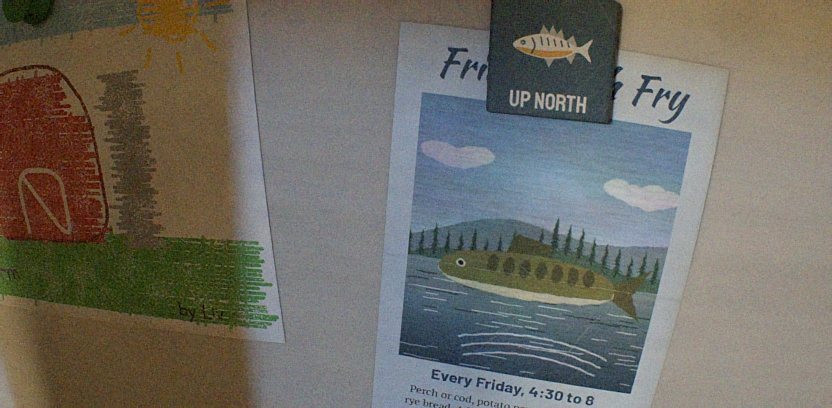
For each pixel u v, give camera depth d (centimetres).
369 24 30.3
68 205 37.5
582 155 30.0
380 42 30.5
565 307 32.4
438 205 32.2
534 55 28.6
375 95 31.3
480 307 33.4
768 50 26.6
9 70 35.6
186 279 36.9
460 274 33.1
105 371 41.0
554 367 33.6
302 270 35.1
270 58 31.9
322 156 32.8
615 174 29.9
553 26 28.0
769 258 29.4
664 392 32.7
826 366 30.2
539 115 29.3
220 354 38.1
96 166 36.1
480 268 32.8
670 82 28.0
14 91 36.0
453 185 31.8
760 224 29.0
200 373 39.0
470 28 29.4
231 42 32.0
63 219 37.9
